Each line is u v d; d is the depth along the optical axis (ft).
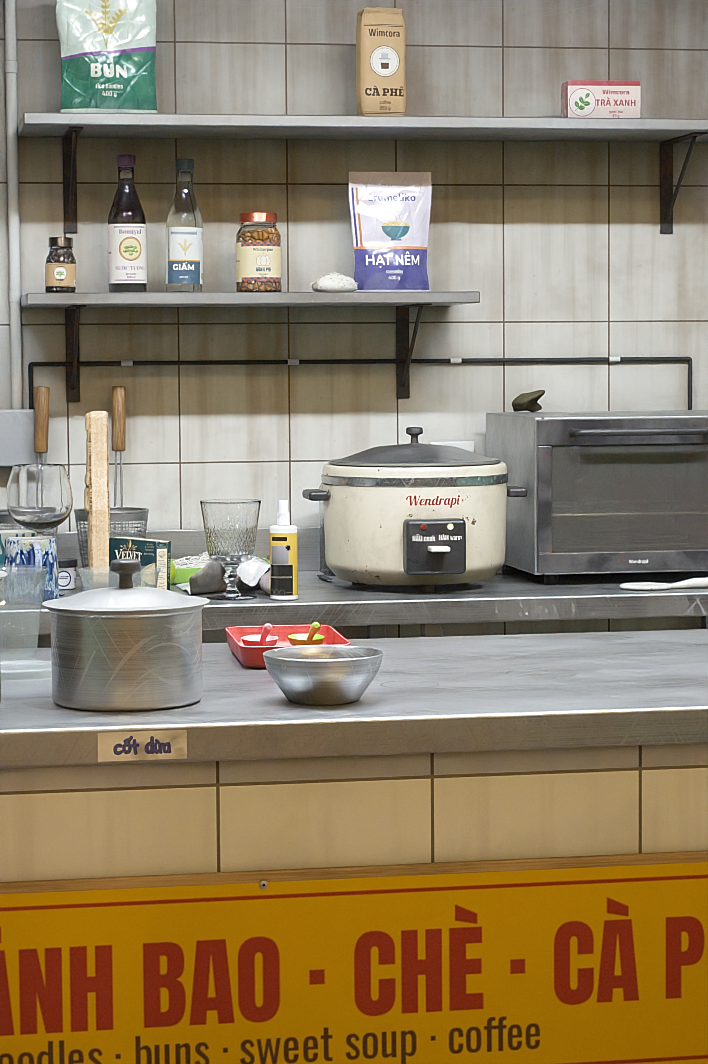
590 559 13.500
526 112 14.645
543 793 7.482
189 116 13.507
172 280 13.939
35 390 14.044
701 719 7.486
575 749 7.491
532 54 14.627
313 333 14.511
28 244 14.181
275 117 13.591
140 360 14.342
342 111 14.449
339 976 7.381
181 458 14.425
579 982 7.516
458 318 14.660
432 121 13.748
